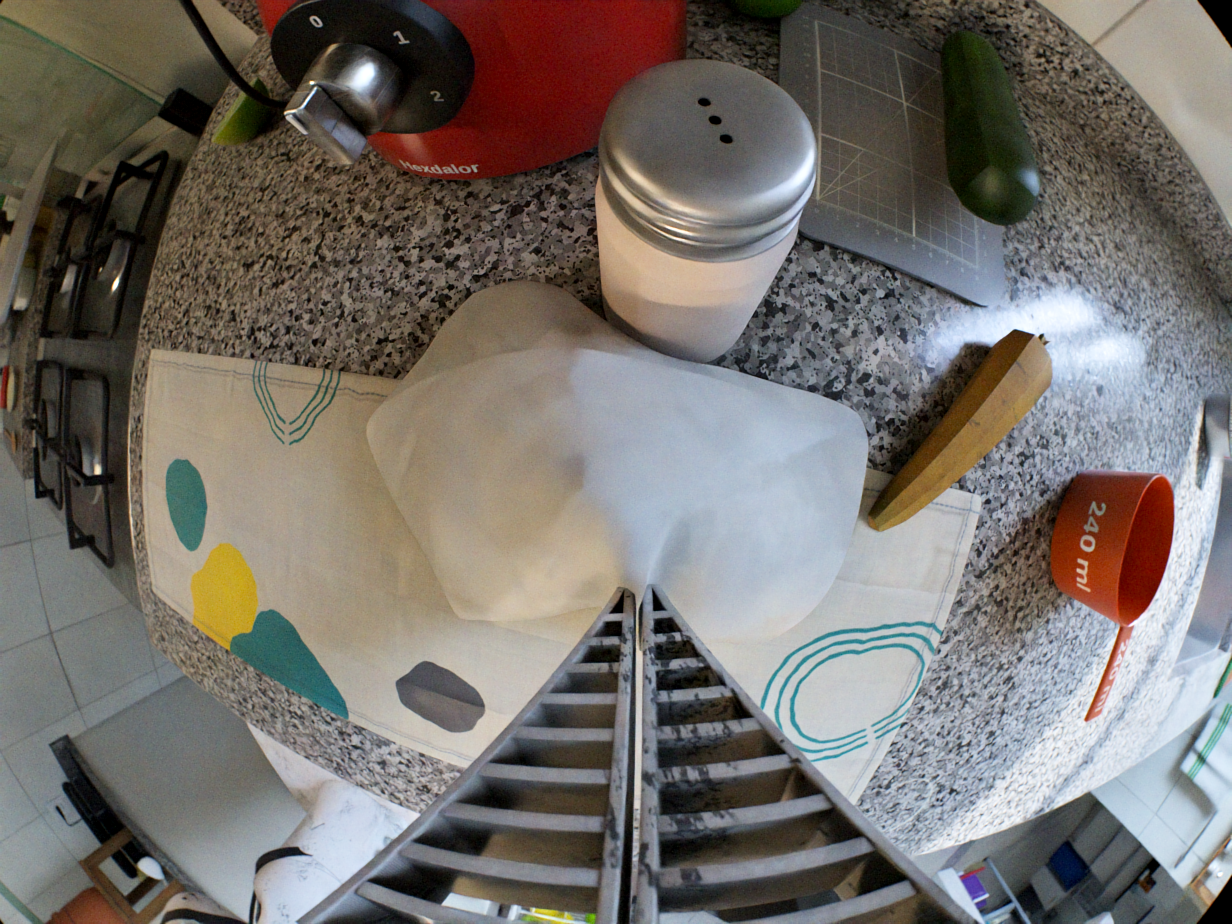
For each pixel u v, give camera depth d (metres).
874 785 0.170
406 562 0.182
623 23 0.089
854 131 0.141
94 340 0.234
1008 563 0.153
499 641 0.181
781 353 0.159
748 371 0.161
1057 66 0.078
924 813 0.167
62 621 0.513
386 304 0.174
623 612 0.093
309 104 0.070
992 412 0.125
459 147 0.129
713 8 0.143
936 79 0.128
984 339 0.146
